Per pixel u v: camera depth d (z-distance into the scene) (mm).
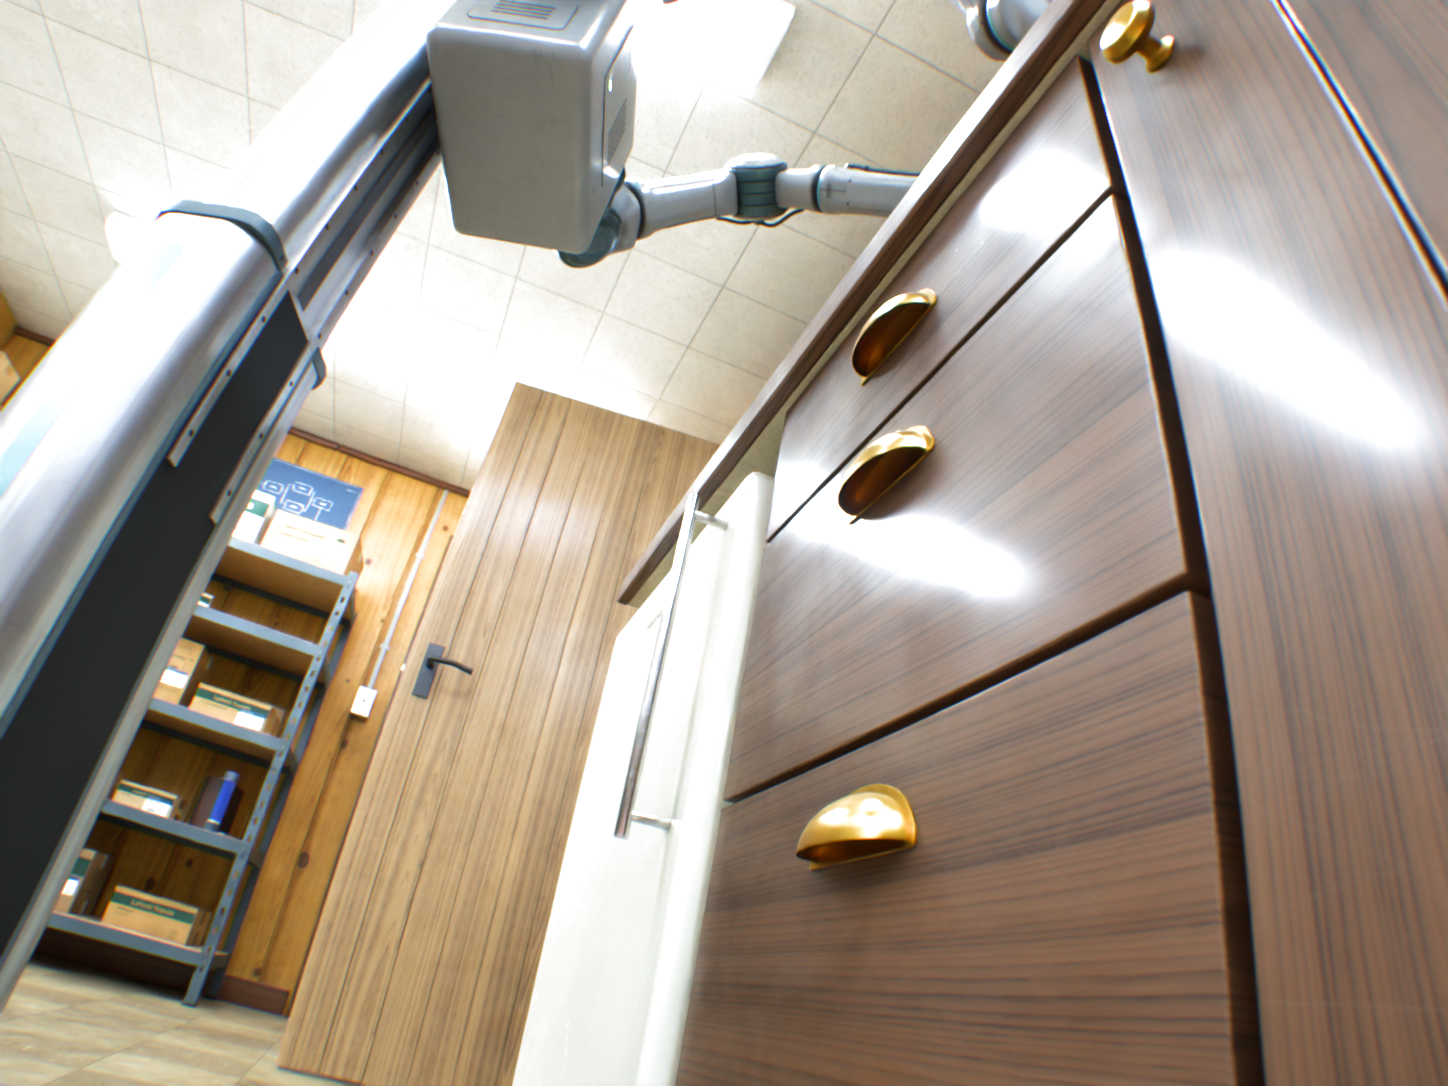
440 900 1847
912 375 571
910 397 569
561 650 2244
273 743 2579
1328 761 206
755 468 935
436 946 1794
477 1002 1762
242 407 619
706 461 2697
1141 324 351
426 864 1876
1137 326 352
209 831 2377
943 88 1885
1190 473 312
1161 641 281
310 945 2690
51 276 2867
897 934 363
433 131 863
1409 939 170
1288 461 252
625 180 1106
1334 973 182
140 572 527
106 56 2048
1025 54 510
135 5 1913
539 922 1893
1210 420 292
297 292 672
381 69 740
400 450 3562
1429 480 203
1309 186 276
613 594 2373
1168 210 354
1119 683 294
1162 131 376
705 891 612
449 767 2003
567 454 2548
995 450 434
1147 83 401
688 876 613
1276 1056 187
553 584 2329
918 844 375
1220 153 329
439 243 2530
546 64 730
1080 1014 251
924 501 492
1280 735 223
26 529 435
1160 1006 225
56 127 2271
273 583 3090
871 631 498
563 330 2798
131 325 519
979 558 414
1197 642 267
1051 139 486
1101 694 301
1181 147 358
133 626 528
